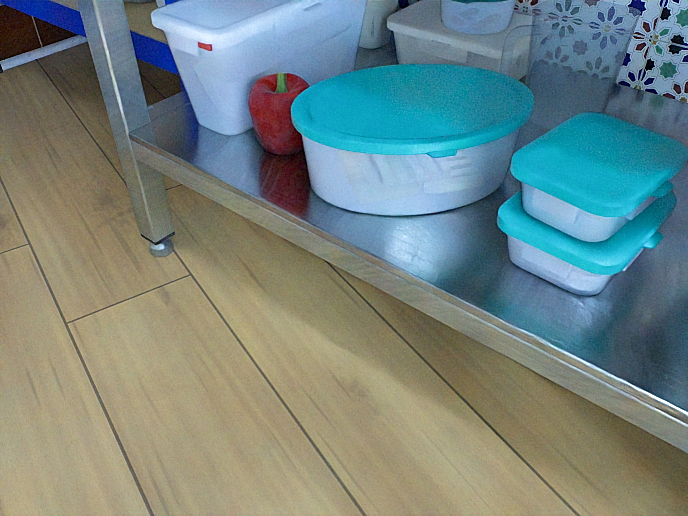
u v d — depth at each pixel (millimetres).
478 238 665
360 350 847
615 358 539
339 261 686
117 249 1013
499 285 610
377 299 922
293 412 771
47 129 1315
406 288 637
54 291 939
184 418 766
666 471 708
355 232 675
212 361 834
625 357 540
